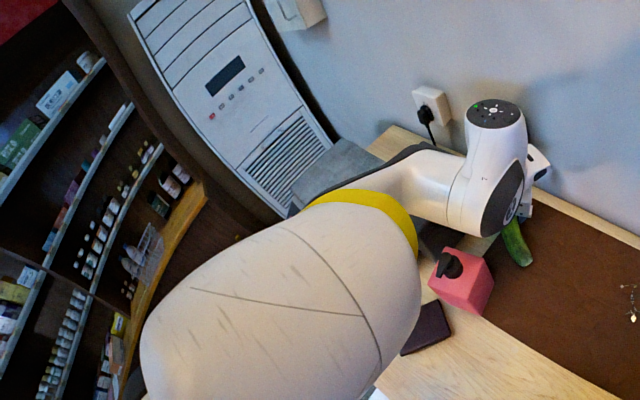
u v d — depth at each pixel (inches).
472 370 18.77
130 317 15.45
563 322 20.33
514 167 13.85
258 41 29.65
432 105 23.91
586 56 14.14
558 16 13.03
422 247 20.32
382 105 32.64
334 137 60.55
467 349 19.64
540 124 20.56
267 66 33.59
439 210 13.19
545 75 16.75
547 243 24.02
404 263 6.01
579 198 24.97
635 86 13.89
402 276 5.77
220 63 25.23
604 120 16.96
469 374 18.62
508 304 21.37
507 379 18.33
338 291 4.22
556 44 14.53
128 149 15.89
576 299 21.22
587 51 13.85
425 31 18.81
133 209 19.76
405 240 6.66
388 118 34.59
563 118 18.82
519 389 17.89
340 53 28.07
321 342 3.57
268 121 38.60
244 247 3.59
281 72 36.57
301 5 19.79
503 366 18.85
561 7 12.51
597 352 18.90
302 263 3.97
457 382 18.31
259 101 35.30
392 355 5.41
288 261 3.81
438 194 12.91
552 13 13.05
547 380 18.13
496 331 20.30
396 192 12.33
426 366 18.99
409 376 18.57
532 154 19.17
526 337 19.90
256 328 2.79
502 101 13.72
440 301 21.79
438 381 18.37
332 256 4.50
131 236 19.69
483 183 12.70
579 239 24.03
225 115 30.31
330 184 23.91
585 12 12.08
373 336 4.68
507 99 20.36
